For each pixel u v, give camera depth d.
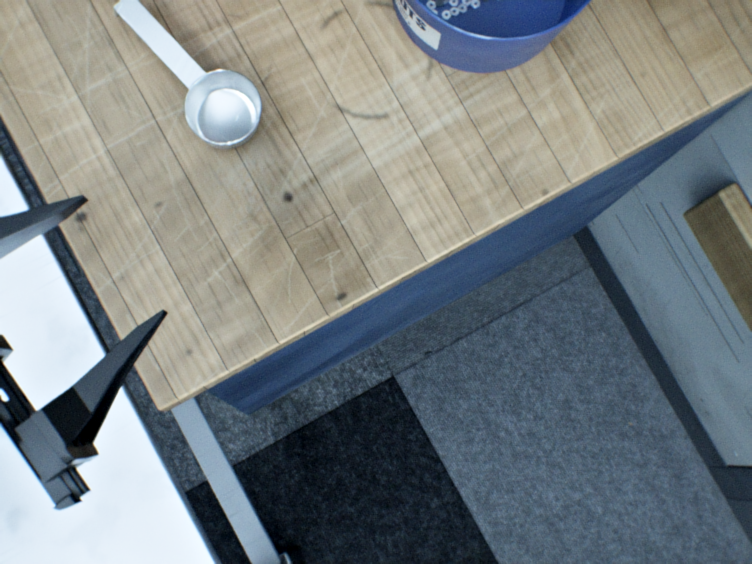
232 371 0.890
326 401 1.784
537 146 0.920
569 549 1.775
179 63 0.885
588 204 1.312
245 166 0.907
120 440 0.870
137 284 0.892
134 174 0.902
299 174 0.908
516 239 1.234
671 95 0.931
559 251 1.830
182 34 0.917
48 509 0.861
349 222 0.906
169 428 1.767
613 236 1.664
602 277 1.803
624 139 0.925
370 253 0.903
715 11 0.941
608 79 0.930
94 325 0.916
